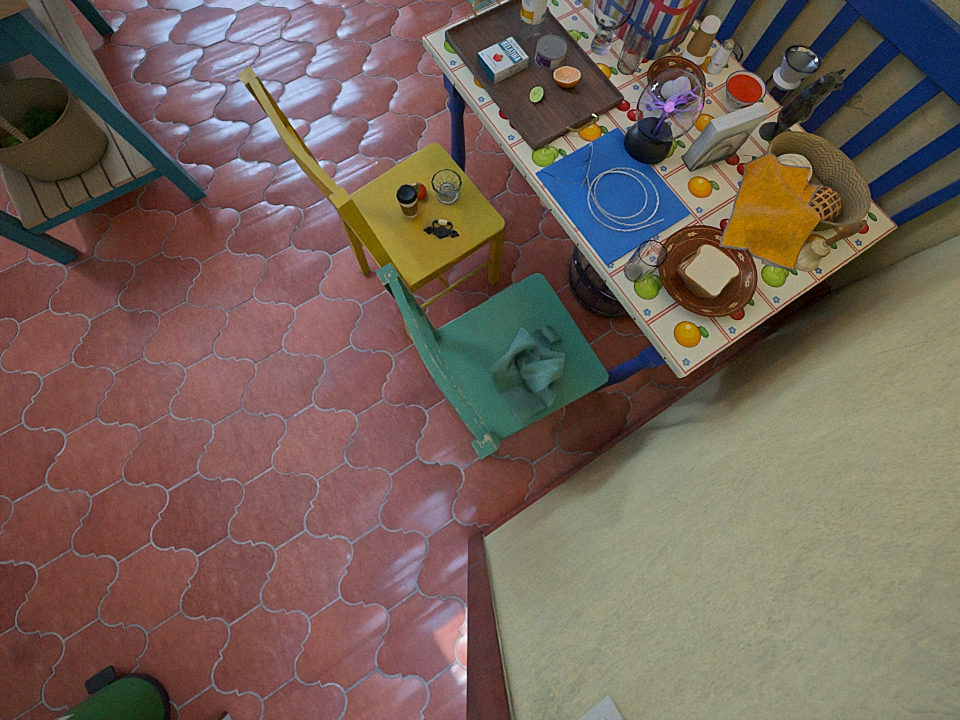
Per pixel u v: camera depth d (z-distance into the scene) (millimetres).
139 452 1550
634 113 1086
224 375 1631
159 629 1411
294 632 1421
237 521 1502
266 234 1788
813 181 1046
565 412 1639
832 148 994
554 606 656
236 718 1355
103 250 1745
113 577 1445
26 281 1701
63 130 1428
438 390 1644
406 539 1505
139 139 1475
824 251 938
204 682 1377
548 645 563
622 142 1056
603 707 393
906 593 321
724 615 416
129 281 1718
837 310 1335
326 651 1410
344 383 1639
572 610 610
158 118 1915
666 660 408
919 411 536
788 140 1011
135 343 1651
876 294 1218
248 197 1828
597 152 1046
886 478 456
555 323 1247
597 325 1732
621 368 1281
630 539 711
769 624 373
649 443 1241
